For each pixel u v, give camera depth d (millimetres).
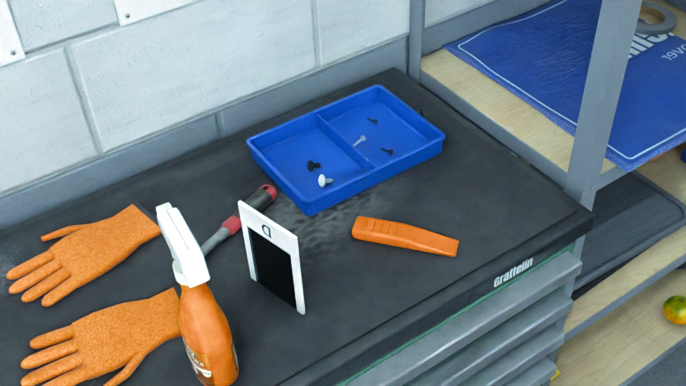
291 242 915
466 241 1089
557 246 1110
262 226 944
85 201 1179
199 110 1264
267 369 938
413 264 1060
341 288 1032
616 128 1297
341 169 1210
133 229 1114
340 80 1412
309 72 1358
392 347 993
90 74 1117
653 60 1451
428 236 1081
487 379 1173
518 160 1225
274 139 1254
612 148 1258
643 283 1587
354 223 1124
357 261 1067
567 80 1410
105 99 1153
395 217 1130
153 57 1161
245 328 986
